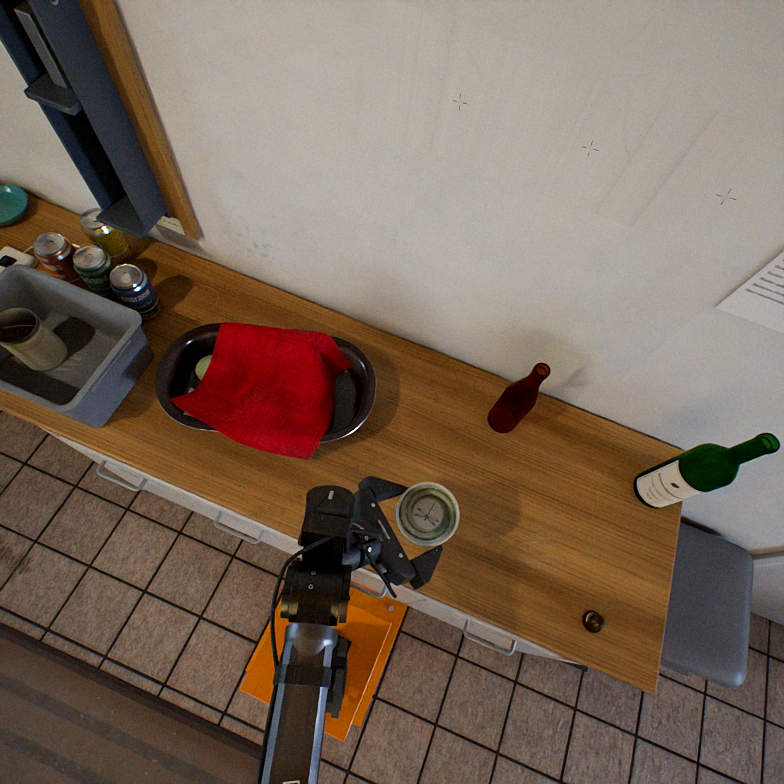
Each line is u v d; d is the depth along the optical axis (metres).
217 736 1.455
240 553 1.680
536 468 0.964
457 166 0.649
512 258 0.750
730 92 0.466
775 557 1.262
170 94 0.731
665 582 0.895
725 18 0.422
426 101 0.588
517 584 0.868
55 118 0.759
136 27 0.655
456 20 0.502
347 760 1.466
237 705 1.496
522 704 1.574
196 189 0.901
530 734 1.541
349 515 0.589
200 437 0.922
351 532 0.583
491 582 0.865
